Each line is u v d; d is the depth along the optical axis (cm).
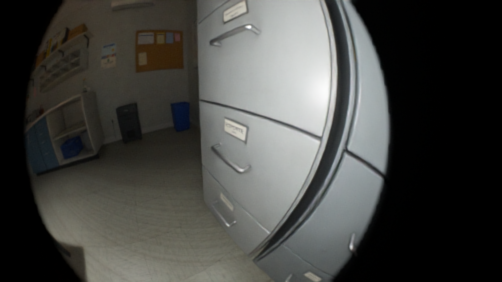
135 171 100.6
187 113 192.7
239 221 36.7
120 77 141.6
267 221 24.1
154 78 176.7
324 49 7.8
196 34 150.6
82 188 58.5
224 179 41.2
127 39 125.7
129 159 118.3
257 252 37.7
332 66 8.3
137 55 145.6
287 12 10.4
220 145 39.2
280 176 20.3
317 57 9.5
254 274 26.1
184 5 152.4
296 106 15.4
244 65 23.6
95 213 44.9
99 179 78.6
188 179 96.2
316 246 8.5
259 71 20.6
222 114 35.1
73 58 62.4
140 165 110.3
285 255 16.4
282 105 17.9
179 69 196.9
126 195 71.8
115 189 74.1
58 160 55.0
